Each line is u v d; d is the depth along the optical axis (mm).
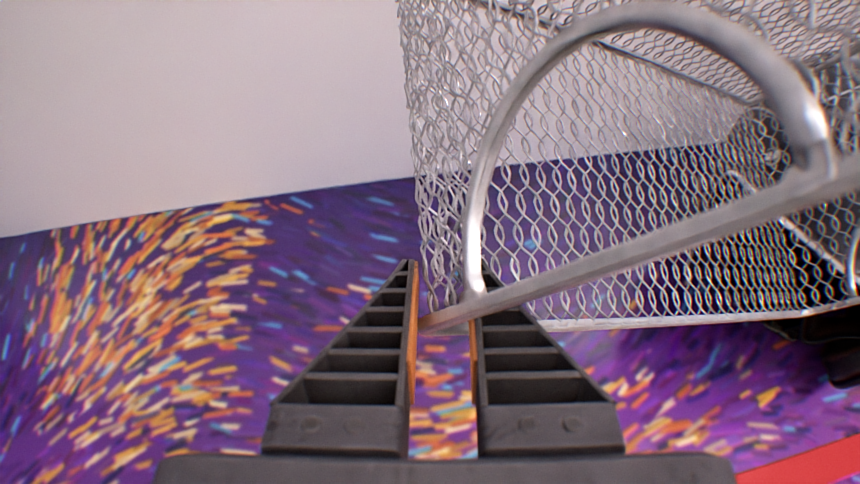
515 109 146
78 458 428
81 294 514
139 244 547
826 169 74
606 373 478
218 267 533
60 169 490
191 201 565
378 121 520
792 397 462
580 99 538
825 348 464
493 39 463
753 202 85
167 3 379
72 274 526
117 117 456
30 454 426
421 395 468
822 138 76
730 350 489
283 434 125
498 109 148
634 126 584
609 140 597
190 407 458
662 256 103
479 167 155
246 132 502
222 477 108
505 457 122
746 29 88
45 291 515
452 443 446
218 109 473
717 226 90
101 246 545
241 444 442
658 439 446
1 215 521
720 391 467
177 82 440
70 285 519
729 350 489
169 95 449
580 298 518
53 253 539
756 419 452
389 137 540
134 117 460
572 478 105
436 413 460
